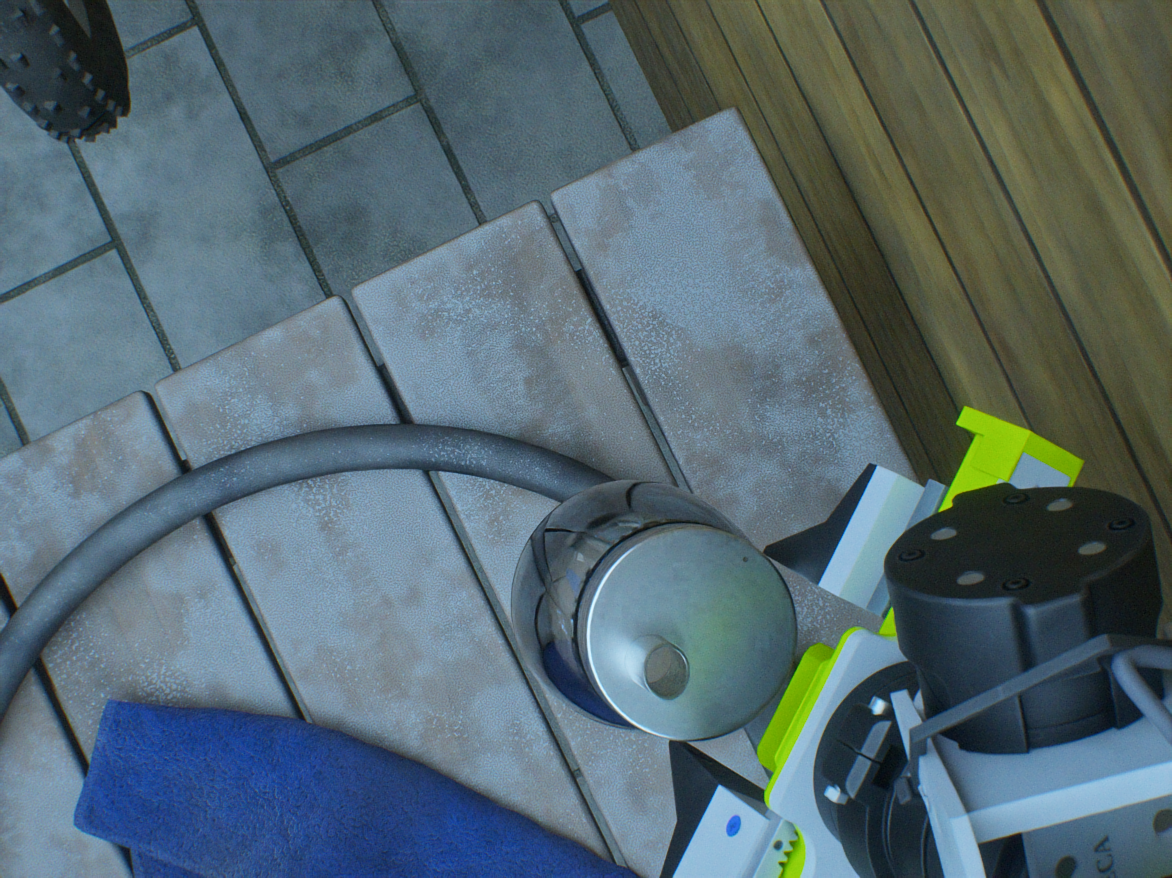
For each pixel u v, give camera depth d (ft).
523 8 5.278
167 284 5.256
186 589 3.205
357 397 3.214
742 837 2.295
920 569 1.929
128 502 3.208
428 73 5.273
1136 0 1.788
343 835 3.110
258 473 3.156
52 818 3.194
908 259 3.224
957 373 3.266
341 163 5.266
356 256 5.259
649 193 3.224
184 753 3.153
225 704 3.200
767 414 3.215
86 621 3.203
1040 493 2.012
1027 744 1.891
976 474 2.288
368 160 5.266
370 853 3.120
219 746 3.149
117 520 3.160
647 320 3.218
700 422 3.214
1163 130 1.875
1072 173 2.203
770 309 3.219
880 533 2.328
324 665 3.202
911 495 2.333
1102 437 2.589
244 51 5.273
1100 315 2.349
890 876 2.132
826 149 3.446
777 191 3.227
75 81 3.661
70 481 3.209
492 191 5.265
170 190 5.263
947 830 1.806
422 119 5.270
